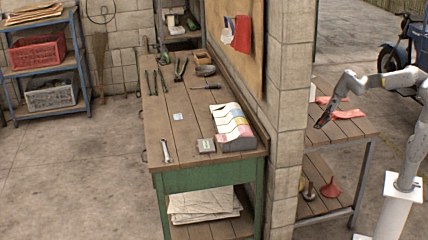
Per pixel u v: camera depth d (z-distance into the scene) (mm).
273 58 1628
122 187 2950
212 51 2925
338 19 7203
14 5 3659
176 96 2406
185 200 2352
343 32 6409
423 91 1541
